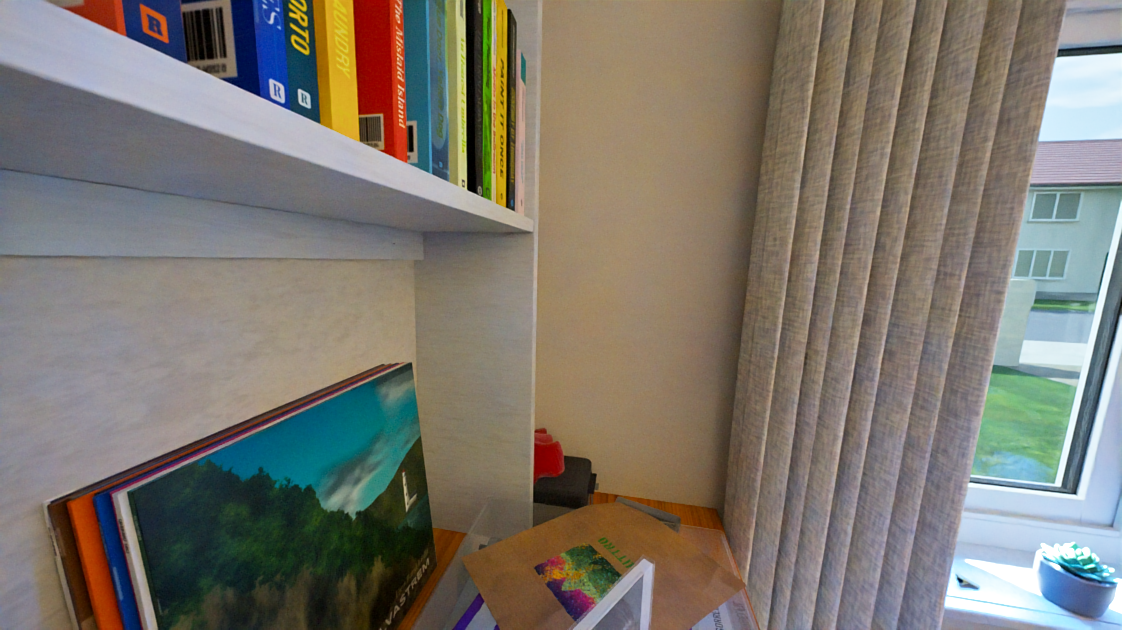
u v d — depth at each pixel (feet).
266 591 1.038
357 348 1.587
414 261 1.969
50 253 0.692
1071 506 2.534
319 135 0.555
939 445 1.865
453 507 2.128
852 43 1.675
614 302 2.359
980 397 1.697
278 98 0.528
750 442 1.988
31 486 0.723
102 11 0.372
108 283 0.815
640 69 2.150
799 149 1.678
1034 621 2.061
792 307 1.876
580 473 2.296
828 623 2.027
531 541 1.568
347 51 0.646
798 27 1.677
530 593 1.324
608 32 2.157
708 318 2.261
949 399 1.819
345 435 1.347
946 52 1.607
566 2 2.178
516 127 1.641
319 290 1.374
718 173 2.144
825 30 1.689
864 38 1.608
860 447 1.844
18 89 0.318
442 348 2.005
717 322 2.254
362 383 1.468
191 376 0.981
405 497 1.674
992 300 1.644
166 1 0.405
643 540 1.593
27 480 0.718
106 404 0.822
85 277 0.780
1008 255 1.593
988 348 1.663
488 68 1.283
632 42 2.139
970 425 1.730
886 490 1.863
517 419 1.976
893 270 1.691
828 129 1.666
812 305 1.891
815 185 1.736
